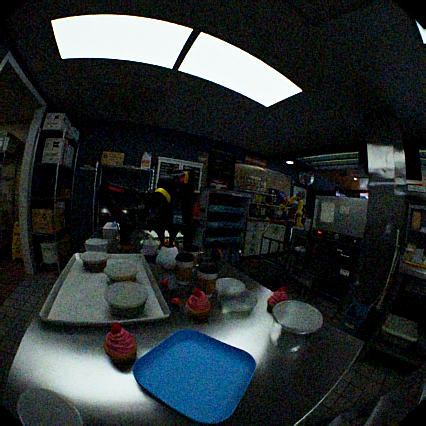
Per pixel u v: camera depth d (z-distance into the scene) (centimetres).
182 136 296.4
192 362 23.6
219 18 62.2
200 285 47.5
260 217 381.1
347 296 140.6
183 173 75.4
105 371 16.9
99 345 22.3
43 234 183.3
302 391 15.1
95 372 15.8
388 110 90.9
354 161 259.7
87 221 239.2
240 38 80.4
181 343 28.5
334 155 271.0
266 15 52.9
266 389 17.2
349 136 188.3
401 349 40.4
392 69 42.2
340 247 172.8
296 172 455.7
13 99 84.0
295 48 77.2
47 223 153.7
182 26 69.8
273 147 324.4
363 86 83.5
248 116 213.1
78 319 26.7
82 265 53.5
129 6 42.5
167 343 27.0
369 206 130.0
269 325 35.9
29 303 91.1
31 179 133.9
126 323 30.4
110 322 27.7
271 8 45.6
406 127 93.8
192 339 30.0
